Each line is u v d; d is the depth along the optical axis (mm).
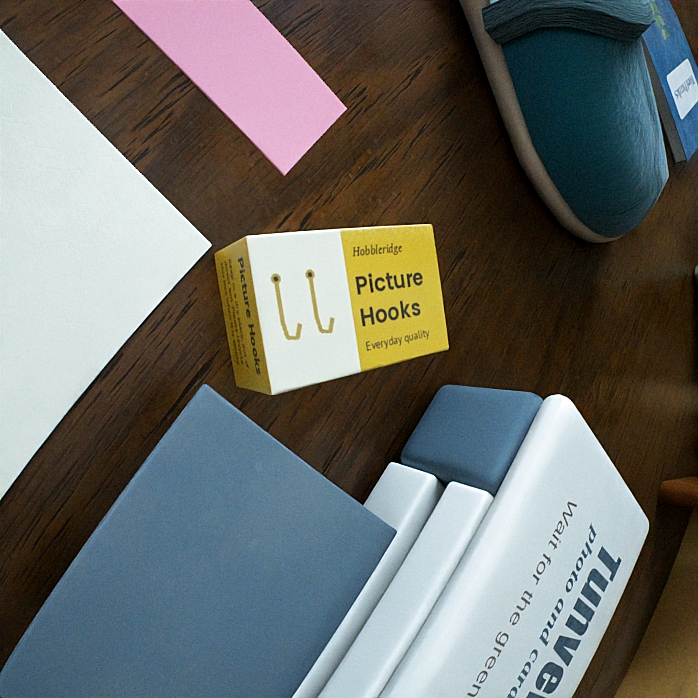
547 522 145
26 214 121
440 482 171
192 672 121
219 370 156
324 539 144
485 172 225
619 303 300
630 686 359
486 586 130
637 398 318
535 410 160
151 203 141
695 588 379
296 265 138
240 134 158
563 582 153
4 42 112
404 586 143
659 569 363
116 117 135
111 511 111
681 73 363
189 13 144
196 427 123
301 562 140
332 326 145
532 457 145
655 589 362
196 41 146
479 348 224
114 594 110
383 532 157
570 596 156
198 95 149
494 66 216
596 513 163
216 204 154
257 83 159
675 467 367
